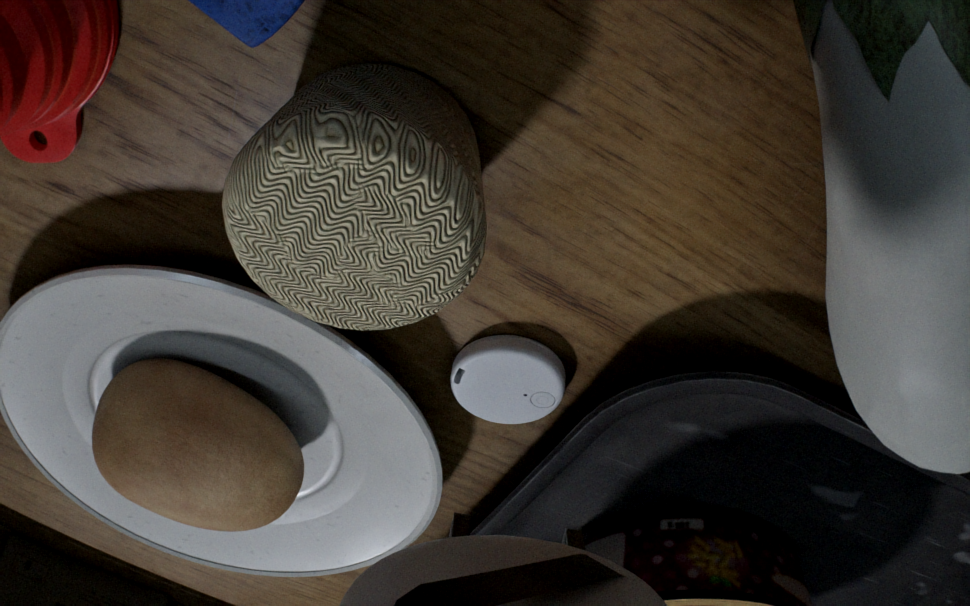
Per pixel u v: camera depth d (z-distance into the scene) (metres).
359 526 0.359
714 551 0.324
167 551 0.382
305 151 0.186
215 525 0.316
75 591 1.484
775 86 0.213
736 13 0.200
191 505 0.301
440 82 0.222
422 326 0.289
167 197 0.256
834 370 0.288
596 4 0.202
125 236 0.269
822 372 0.289
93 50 0.207
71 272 0.258
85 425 0.335
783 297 0.266
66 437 0.337
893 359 0.194
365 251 0.204
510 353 0.284
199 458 0.290
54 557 1.504
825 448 0.314
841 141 0.180
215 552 0.384
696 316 0.276
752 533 0.336
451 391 0.312
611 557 0.335
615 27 0.206
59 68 0.198
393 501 0.341
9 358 0.294
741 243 0.253
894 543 0.360
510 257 0.264
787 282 0.262
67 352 0.300
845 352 0.212
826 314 0.270
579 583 0.151
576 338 0.287
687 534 0.331
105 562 1.518
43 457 0.340
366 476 0.339
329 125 0.185
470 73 0.220
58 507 0.406
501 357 0.285
